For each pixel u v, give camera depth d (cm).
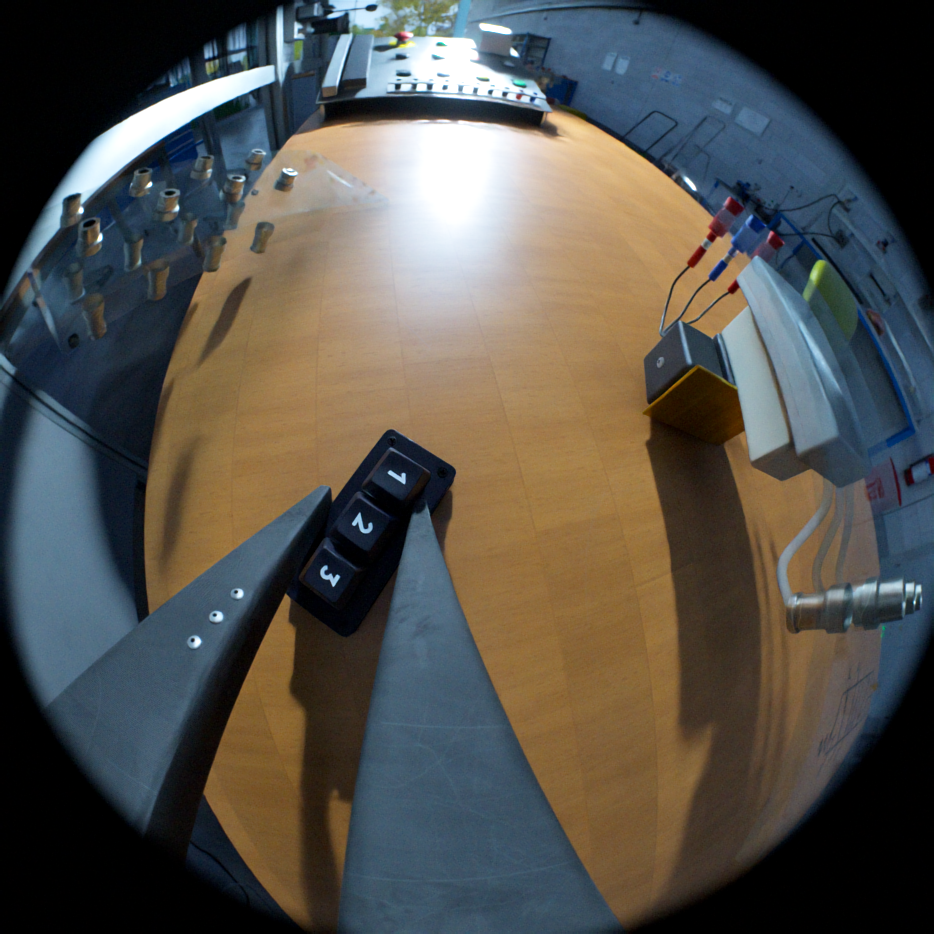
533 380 15.9
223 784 6.9
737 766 9.8
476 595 12.2
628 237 24.0
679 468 15.7
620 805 9.1
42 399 21.2
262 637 6.2
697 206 37.5
